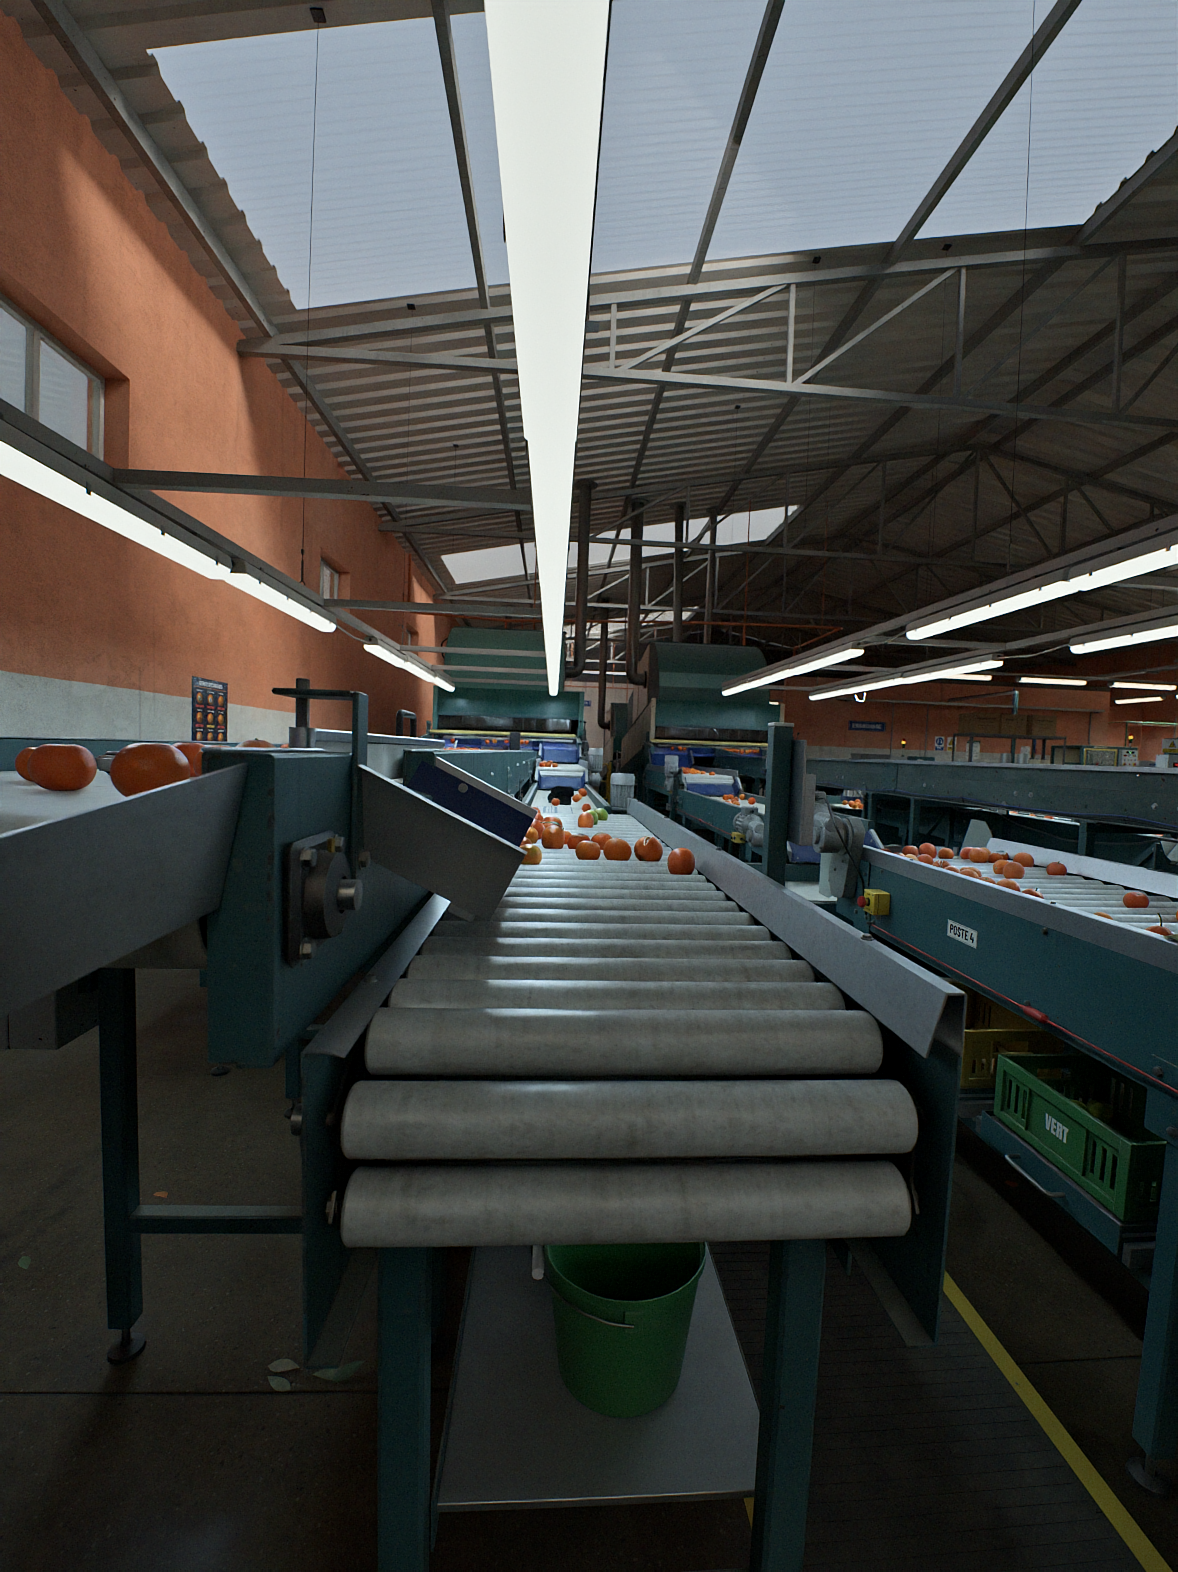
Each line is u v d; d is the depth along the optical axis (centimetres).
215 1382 132.3
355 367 601.4
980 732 967.6
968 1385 136.6
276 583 286.3
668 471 970.8
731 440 891.8
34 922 34.0
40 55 307.4
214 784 43.4
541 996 64.7
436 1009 58.6
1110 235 574.6
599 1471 82.4
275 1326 146.3
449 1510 78.0
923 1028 52.5
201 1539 104.8
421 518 956.9
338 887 52.2
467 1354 98.4
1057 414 571.3
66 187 333.0
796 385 553.6
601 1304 86.0
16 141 299.9
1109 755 1378.1
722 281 544.3
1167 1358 114.2
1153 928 127.5
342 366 599.5
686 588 1794.0
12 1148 204.7
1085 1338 149.4
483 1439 85.9
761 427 865.8
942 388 831.6
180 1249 167.4
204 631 491.3
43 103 314.0
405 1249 69.1
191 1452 118.4
